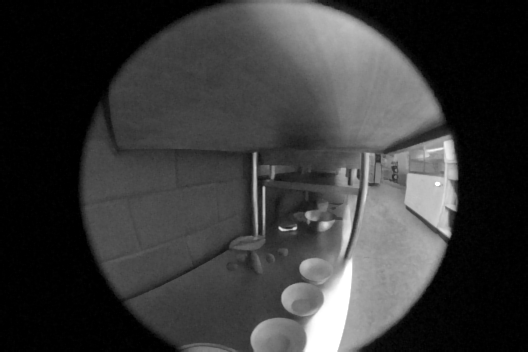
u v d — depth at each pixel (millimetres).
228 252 648
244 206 822
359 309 382
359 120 119
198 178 536
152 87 50
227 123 161
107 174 209
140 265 287
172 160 423
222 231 673
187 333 172
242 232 819
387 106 70
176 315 223
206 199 580
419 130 85
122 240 245
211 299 335
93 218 156
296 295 364
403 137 130
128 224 275
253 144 358
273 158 816
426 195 1015
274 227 1084
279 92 85
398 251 731
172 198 434
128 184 280
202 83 64
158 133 155
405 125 90
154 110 82
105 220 198
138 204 314
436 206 752
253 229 824
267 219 1081
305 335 181
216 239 637
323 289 388
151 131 137
